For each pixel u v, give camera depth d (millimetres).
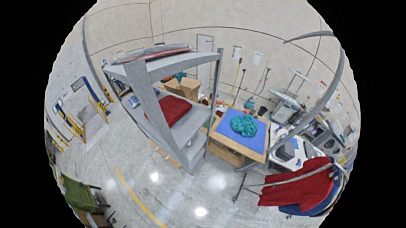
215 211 1030
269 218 787
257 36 1591
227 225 842
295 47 1150
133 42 2632
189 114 644
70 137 1334
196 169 1542
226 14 1514
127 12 1374
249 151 906
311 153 739
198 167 1570
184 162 613
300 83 1617
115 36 1783
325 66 745
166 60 218
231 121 1185
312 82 1321
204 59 283
